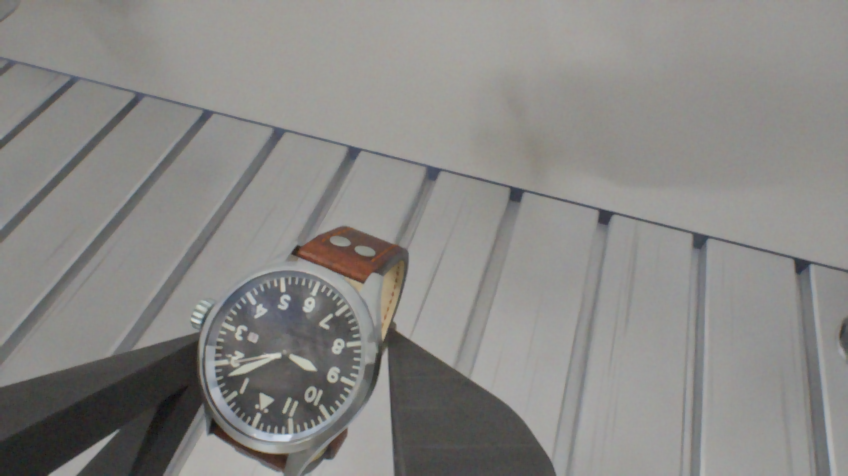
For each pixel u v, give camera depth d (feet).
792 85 0.791
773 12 0.724
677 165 0.968
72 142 1.213
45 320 0.956
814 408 0.909
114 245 1.051
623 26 0.802
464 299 0.989
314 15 0.967
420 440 0.251
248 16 1.018
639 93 0.880
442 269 1.027
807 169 0.891
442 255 1.045
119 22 1.144
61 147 1.203
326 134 1.211
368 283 0.412
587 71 0.879
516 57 0.901
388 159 1.194
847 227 0.956
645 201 1.060
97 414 0.312
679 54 0.808
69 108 1.278
